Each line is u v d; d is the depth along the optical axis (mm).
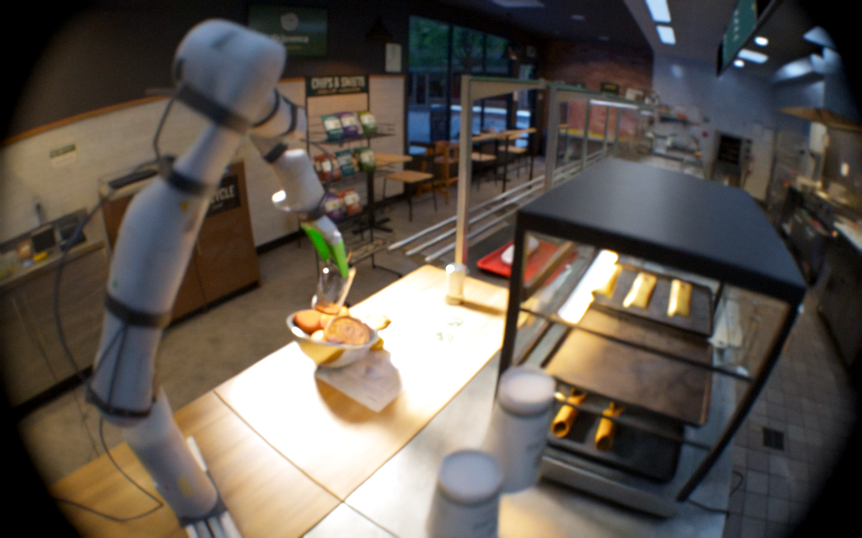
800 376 1880
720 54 3718
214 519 494
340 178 2652
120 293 330
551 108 1872
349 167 2743
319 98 3647
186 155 331
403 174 4579
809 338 2260
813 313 2602
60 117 1659
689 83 6430
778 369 1996
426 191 5603
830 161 3858
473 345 1068
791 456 1321
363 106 4172
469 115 1228
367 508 605
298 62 3291
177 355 2159
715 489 568
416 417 824
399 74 4475
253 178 3309
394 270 3359
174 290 382
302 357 994
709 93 6251
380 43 4056
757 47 3465
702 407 534
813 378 1828
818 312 2610
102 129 1993
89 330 1718
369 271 3333
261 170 3357
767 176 6065
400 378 939
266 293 2944
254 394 850
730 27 2619
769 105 5509
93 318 1737
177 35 2225
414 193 5385
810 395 1691
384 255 3630
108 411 337
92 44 1660
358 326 949
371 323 1127
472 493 319
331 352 863
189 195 339
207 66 305
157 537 451
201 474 502
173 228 341
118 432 1488
